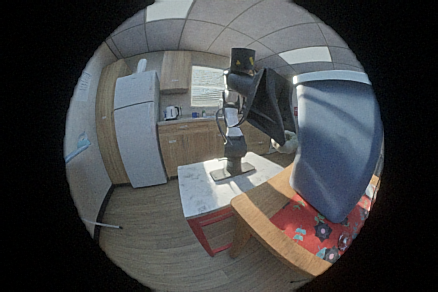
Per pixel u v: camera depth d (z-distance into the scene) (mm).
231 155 345
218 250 408
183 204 236
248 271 267
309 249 51
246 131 1752
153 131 989
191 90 1701
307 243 66
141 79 706
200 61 1480
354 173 51
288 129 166
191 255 403
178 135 1217
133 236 357
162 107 1457
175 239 521
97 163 524
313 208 138
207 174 394
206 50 1363
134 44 442
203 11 309
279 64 1645
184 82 1250
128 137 827
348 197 52
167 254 350
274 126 140
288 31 470
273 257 343
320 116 124
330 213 83
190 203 243
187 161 1375
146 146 984
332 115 96
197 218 215
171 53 946
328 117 106
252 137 1866
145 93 802
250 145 1897
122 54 460
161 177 1174
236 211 185
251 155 584
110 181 767
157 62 1090
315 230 83
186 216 199
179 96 1547
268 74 105
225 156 371
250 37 900
